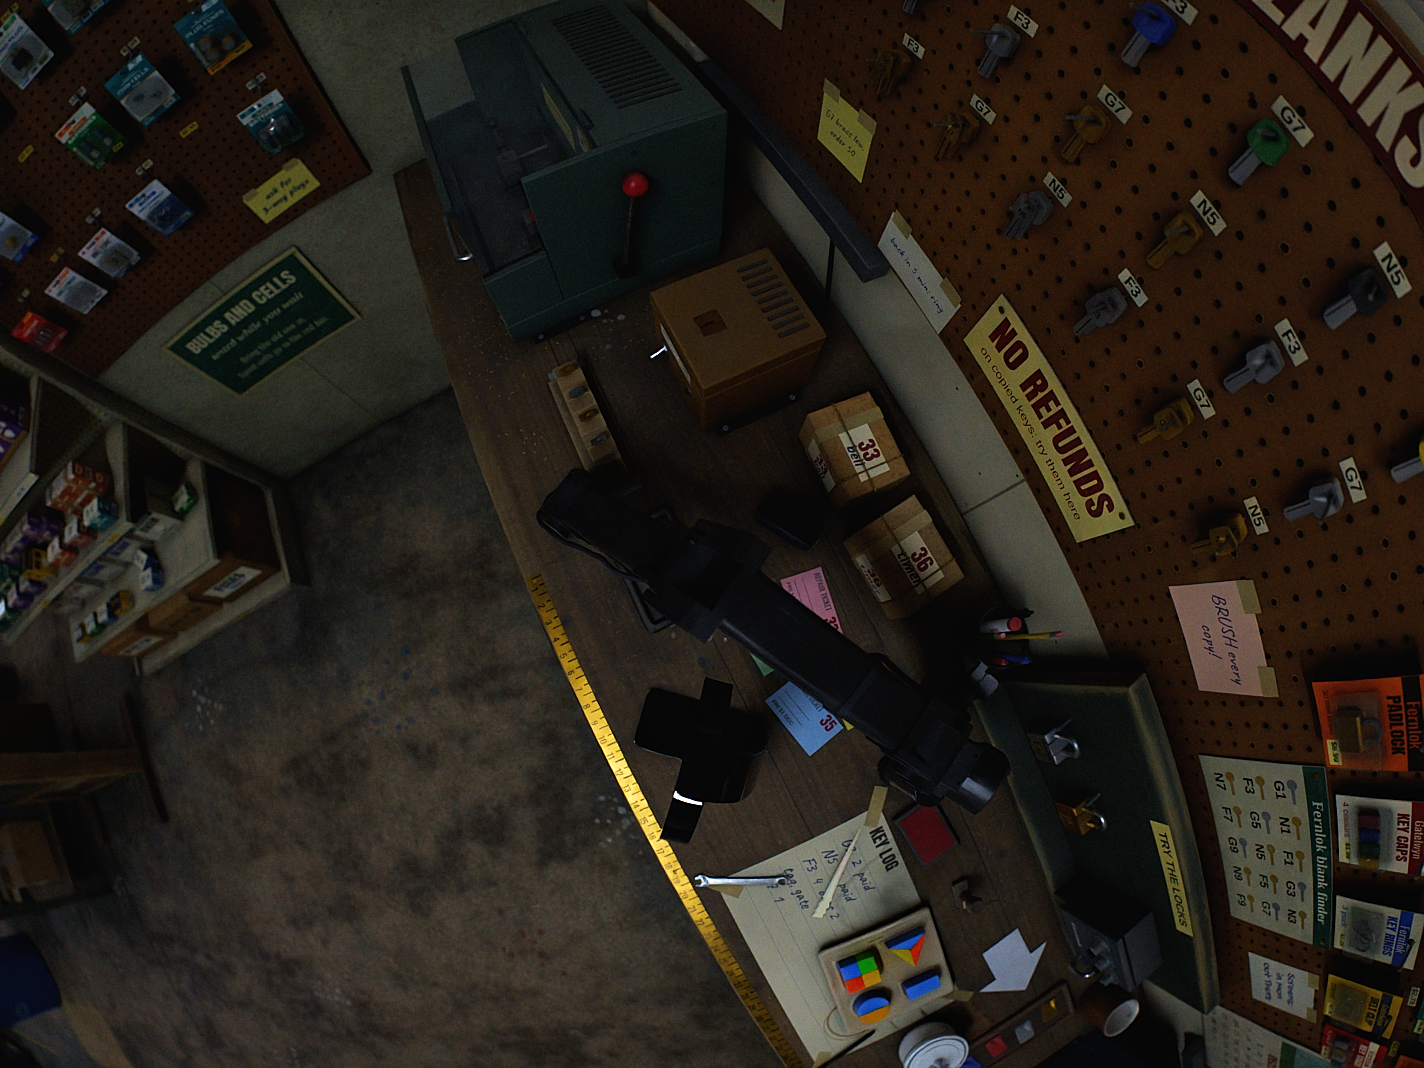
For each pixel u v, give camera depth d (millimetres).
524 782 1557
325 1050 1230
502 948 1412
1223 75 177
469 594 1697
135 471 1205
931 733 429
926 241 574
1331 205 152
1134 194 299
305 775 1540
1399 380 145
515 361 871
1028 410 540
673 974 1397
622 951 1419
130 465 1172
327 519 1758
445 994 1354
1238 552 327
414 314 1457
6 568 817
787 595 423
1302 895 244
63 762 1050
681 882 682
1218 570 354
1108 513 476
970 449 719
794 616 421
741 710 743
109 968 1161
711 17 697
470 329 888
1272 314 231
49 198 469
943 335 633
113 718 1543
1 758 753
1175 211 272
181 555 1262
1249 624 327
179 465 1326
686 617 410
